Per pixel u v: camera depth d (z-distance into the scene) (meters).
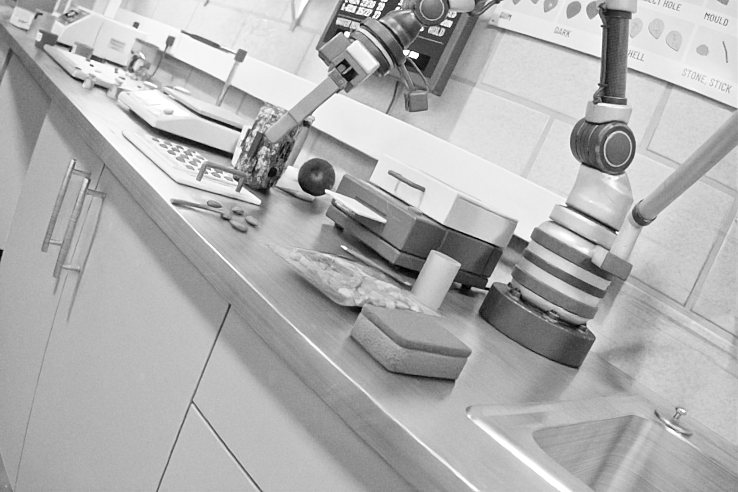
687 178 0.632
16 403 1.094
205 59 2.019
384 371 0.516
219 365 0.646
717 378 0.896
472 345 0.724
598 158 0.821
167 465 0.691
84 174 0.972
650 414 0.783
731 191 0.932
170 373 0.708
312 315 0.567
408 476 0.418
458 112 1.346
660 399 0.924
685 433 0.756
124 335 0.800
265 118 1.001
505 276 1.201
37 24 1.778
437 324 0.604
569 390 0.726
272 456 0.569
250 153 1.006
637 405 0.800
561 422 0.587
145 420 0.732
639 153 1.058
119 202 0.879
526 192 1.142
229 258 0.611
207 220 0.706
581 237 0.844
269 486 0.565
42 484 0.955
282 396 0.574
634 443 0.767
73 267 0.931
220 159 1.162
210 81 2.066
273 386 0.584
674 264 0.982
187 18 2.305
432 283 0.811
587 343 0.854
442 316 0.732
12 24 1.972
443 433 0.447
